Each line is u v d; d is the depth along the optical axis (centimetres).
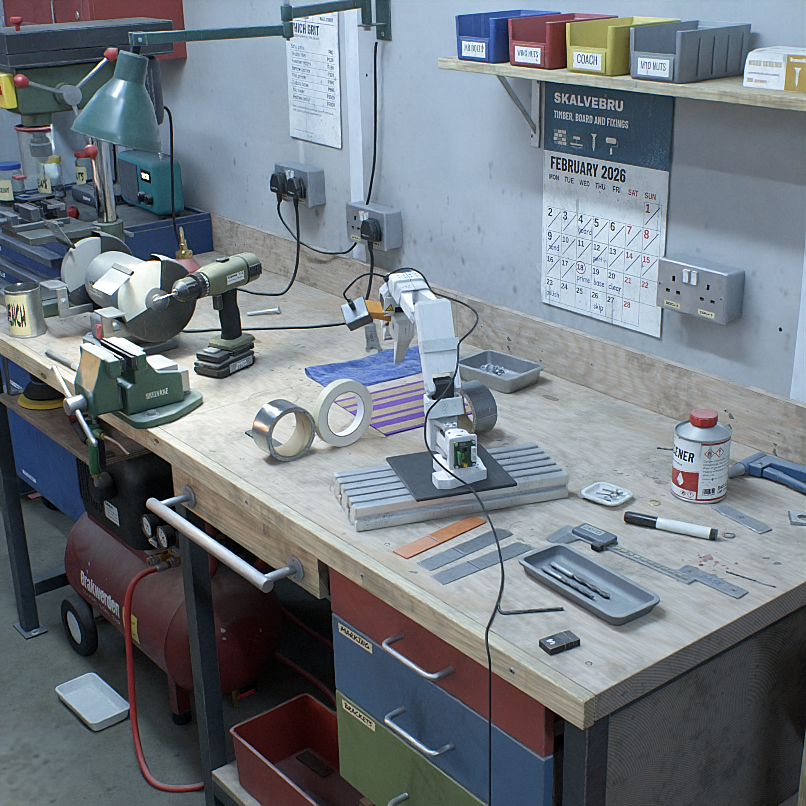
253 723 243.6
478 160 247.0
